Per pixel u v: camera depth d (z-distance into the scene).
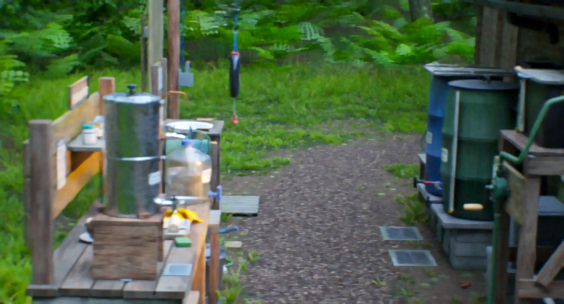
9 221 7.727
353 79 17.404
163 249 4.207
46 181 3.802
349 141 12.102
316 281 6.651
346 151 11.428
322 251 7.358
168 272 4.056
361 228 8.048
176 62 8.351
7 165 9.307
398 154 11.332
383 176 10.098
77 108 4.695
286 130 12.781
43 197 3.812
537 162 4.971
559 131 5.035
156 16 8.319
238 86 8.341
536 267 5.873
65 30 16.931
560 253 5.031
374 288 6.535
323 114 14.276
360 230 7.985
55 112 12.653
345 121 13.679
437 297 6.397
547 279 5.054
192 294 5.384
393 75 18.060
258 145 11.589
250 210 8.379
